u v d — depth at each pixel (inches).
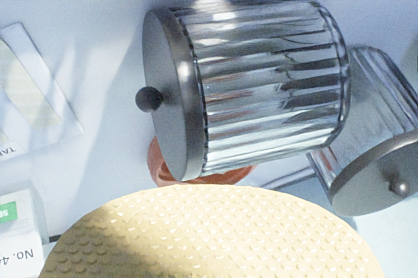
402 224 19.72
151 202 6.69
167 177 16.25
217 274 5.35
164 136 12.06
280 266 5.52
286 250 5.77
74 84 13.03
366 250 5.78
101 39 12.14
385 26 15.03
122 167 16.60
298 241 5.94
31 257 14.77
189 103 9.67
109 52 12.55
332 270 5.45
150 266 5.49
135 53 12.85
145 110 11.25
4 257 14.75
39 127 13.58
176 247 5.82
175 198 6.74
